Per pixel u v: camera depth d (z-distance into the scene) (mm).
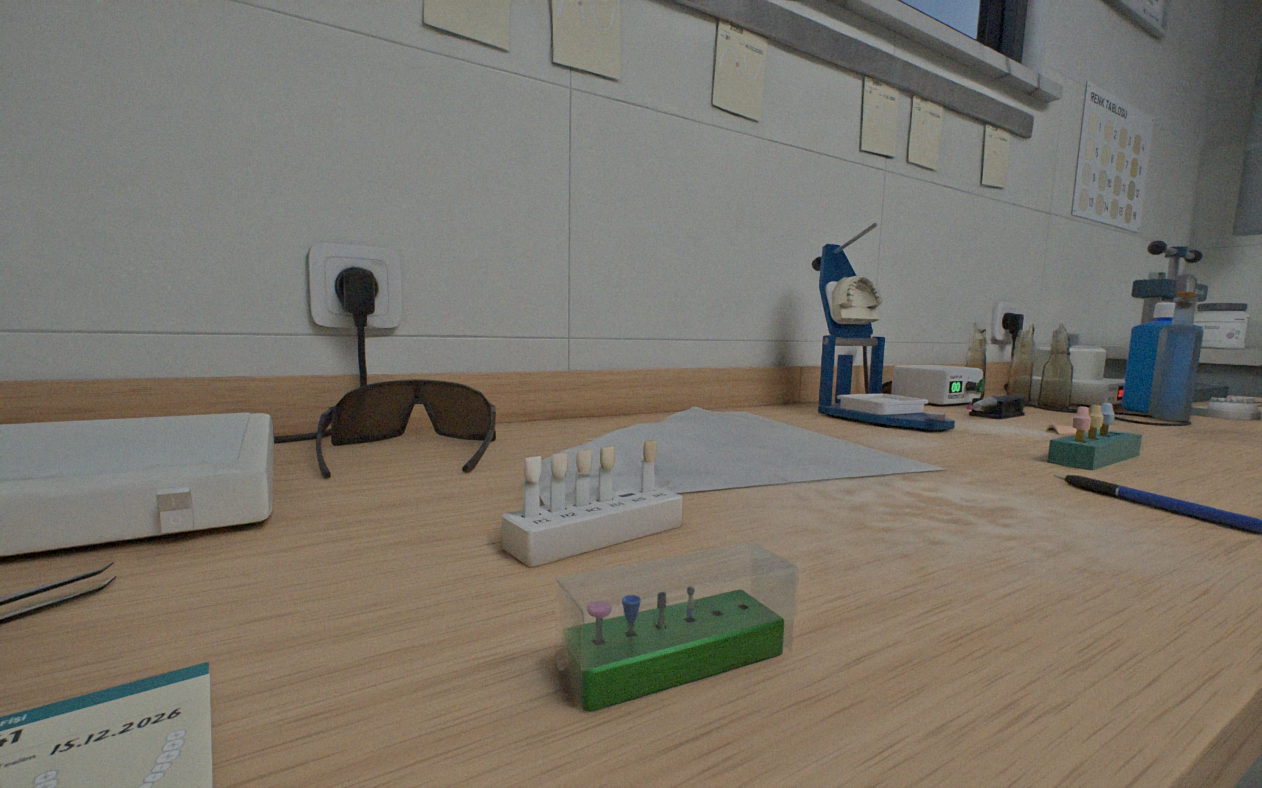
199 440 364
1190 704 185
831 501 397
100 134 483
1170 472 510
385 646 206
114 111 486
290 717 168
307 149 560
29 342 476
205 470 301
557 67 680
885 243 1030
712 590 257
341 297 581
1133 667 205
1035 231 1297
